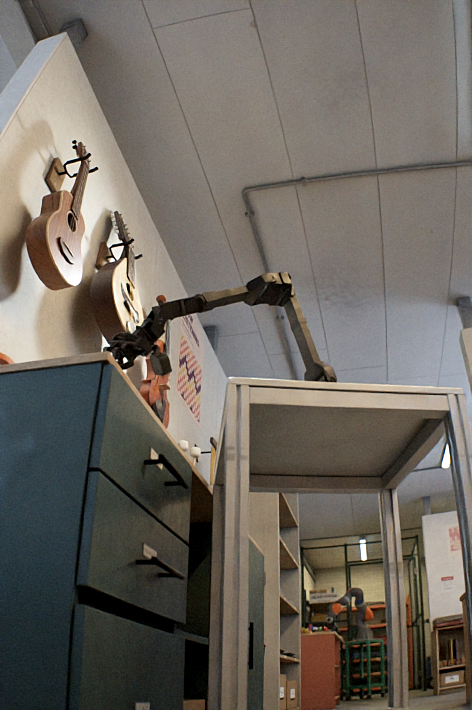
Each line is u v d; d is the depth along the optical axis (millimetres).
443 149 2462
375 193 2727
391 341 3784
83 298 1790
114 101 2303
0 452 873
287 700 2821
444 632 5400
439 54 2033
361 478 1439
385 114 2328
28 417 900
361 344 3820
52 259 1330
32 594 716
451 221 2851
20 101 1450
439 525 6184
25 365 963
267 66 2160
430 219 2850
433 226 2891
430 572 5883
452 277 3226
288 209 2843
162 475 1084
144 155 2564
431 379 4191
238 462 976
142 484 977
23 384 944
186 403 2770
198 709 1236
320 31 2000
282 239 3024
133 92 2267
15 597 717
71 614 690
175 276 2854
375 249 3062
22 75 1586
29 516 792
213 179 2689
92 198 1931
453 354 3906
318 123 2396
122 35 2022
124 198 2250
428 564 5946
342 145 2492
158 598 956
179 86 2246
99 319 1675
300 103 2310
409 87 2194
